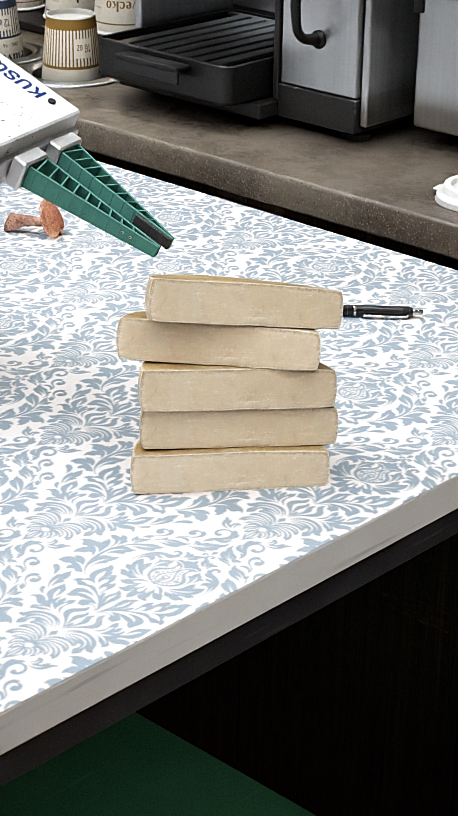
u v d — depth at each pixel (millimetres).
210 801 1998
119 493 1246
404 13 1949
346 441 1328
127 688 1092
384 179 1856
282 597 1166
